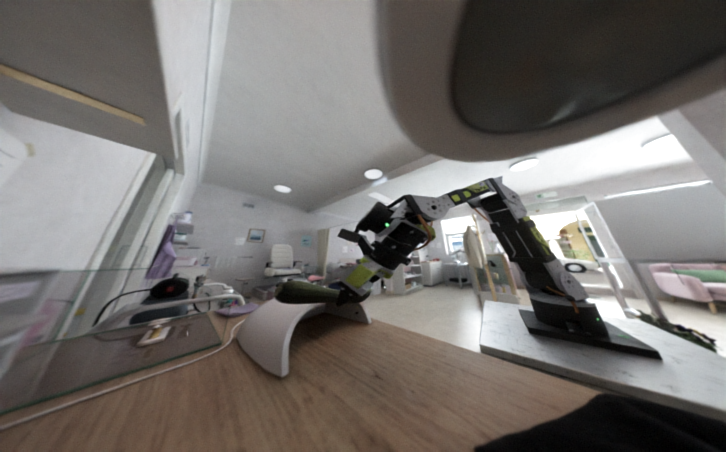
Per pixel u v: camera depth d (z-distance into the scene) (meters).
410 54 0.050
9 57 0.182
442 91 0.063
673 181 2.577
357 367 0.220
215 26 0.955
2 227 0.284
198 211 2.860
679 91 0.063
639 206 1.416
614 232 1.471
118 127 0.279
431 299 2.662
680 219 1.282
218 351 0.263
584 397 0.169
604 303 2.326
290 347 0.272
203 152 2.087
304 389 0.184
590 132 0.081
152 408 0.163
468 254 2.038
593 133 0.082
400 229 0.244
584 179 3.014
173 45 0.635
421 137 0.085
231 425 0.145
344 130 1.784
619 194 2.910
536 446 0.112
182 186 1.710
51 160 0.328
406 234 0.241
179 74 0.770
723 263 1.084
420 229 0.246
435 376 0.202
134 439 0.135
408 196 0.248
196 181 2.722
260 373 0.211
